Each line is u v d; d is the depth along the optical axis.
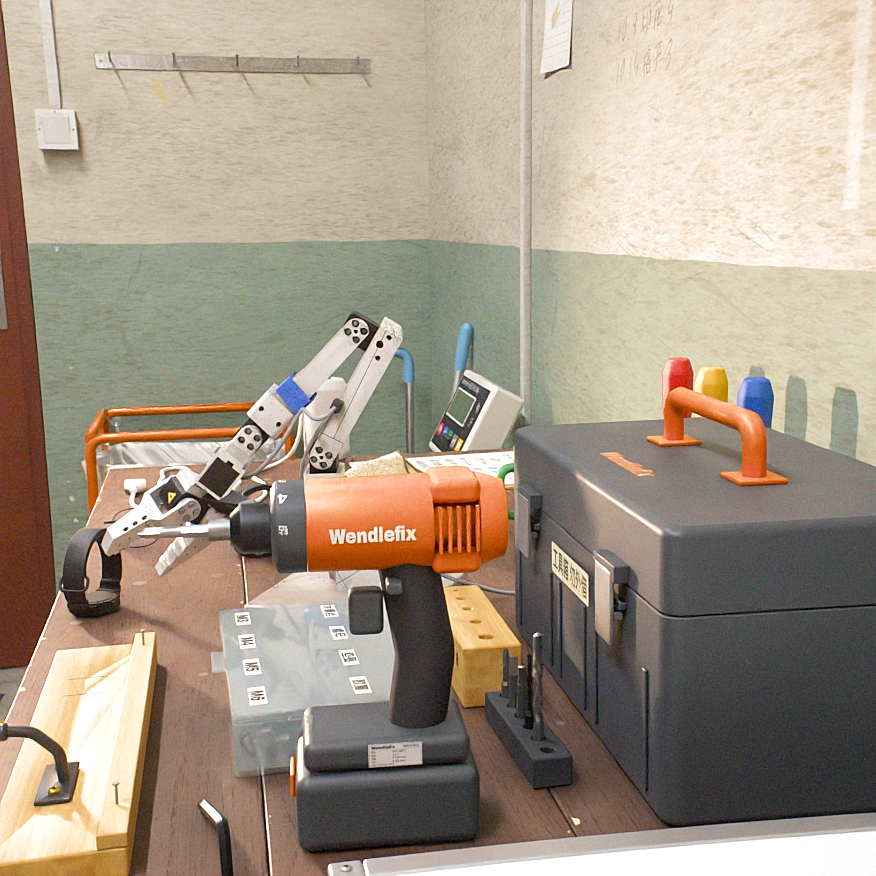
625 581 0.748
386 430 3.156
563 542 0.889
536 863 0.577
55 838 0.689
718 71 1.324
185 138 2.946
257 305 3.043
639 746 0.749
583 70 1.782
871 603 0.711
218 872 0.682
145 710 0.842
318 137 2.997
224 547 1.342
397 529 0.673
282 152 2.989
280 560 0.674
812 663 0.712
